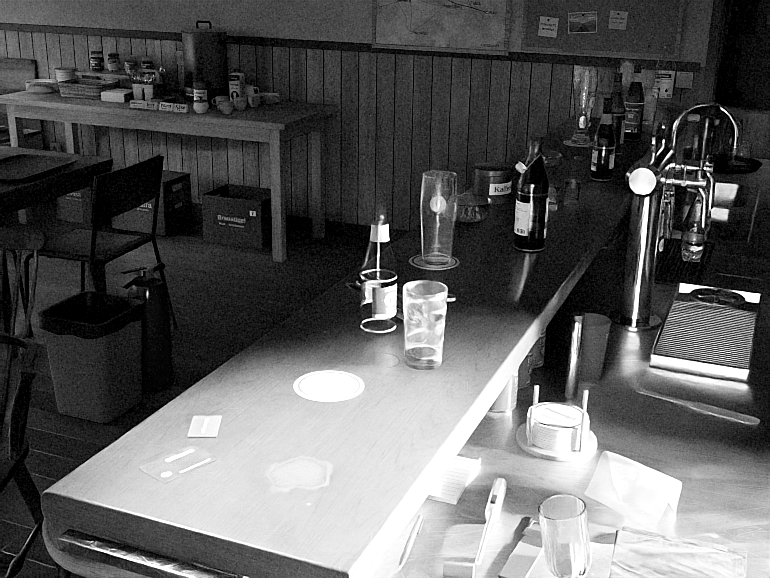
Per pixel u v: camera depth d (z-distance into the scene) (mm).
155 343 3891
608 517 1523
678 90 5035
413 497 1228
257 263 5534
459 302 1840
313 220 5972
